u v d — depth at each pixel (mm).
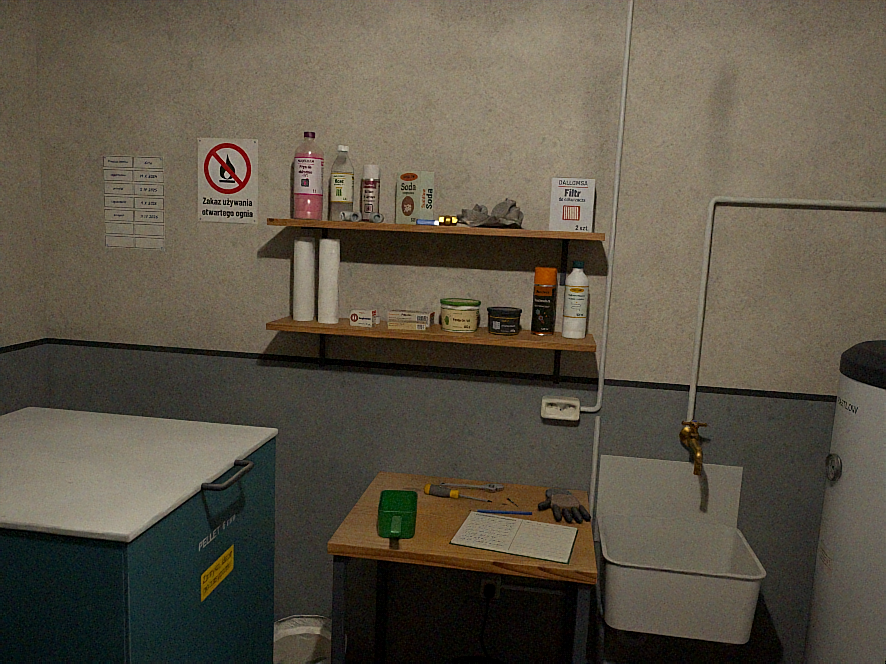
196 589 1252
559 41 2065
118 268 2373
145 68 2264
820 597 1840
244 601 1466
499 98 2112
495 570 1736
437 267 2210
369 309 2262
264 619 1583
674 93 2038
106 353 2422
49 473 1248
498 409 2243
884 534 1639
